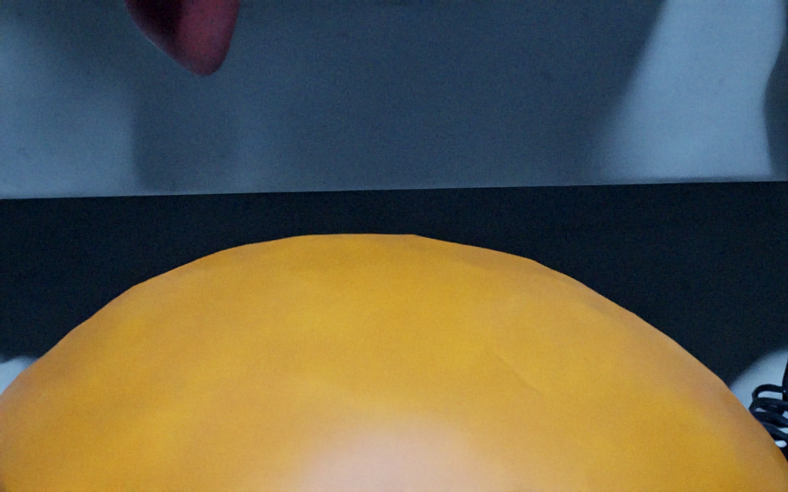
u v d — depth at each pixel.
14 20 0.405
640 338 0.114
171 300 0.114
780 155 0.361
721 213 0.497
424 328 0.108
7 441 0.112
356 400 0.104
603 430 0.106
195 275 0.117
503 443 0.103
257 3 0.376
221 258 0.119
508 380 0.106
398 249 0.117
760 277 0.476
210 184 0.429
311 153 0.408
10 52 0.414
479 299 0.111
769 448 0.117
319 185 0.416
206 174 0.426
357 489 0.101
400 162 0.401
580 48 0.357
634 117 0.367
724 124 0.360
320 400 0.104
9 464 0.110
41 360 0.119
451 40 0.366
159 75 0.404
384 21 0.368
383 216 0.558
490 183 0.397
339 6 0.369
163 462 0.104
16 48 0.413
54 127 0.431
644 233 0.505
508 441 0.103
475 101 0.378
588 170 0.383
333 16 0.372
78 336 0.118
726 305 0.475
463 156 0.392
